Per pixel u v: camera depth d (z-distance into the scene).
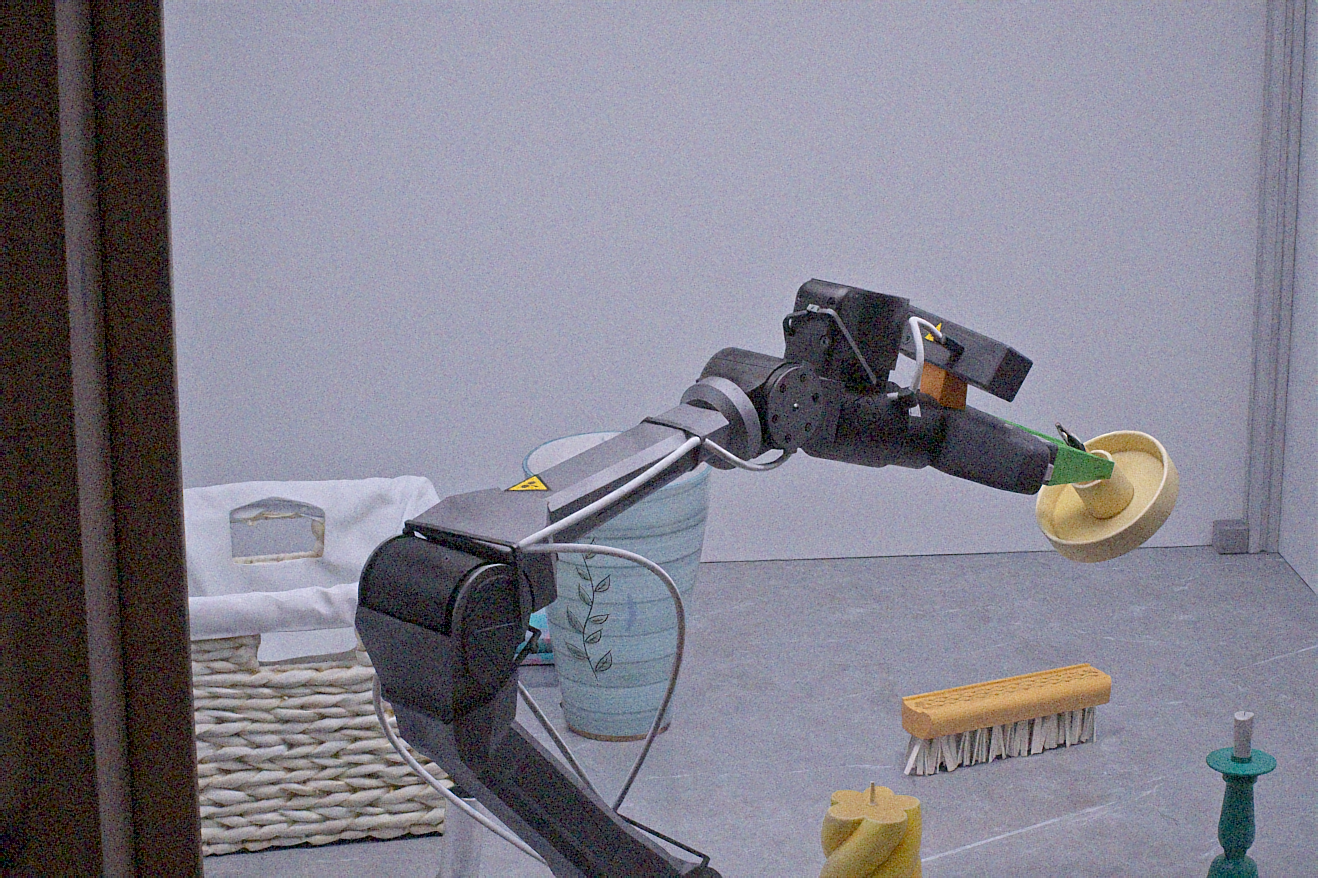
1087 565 2.850
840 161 2.766
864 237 2.788
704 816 2.278
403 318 2.766
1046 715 2.383
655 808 2.292
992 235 2.799
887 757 2.390
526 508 1.686
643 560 1.730
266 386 2.771
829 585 2.796
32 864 0.472
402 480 2.405
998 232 2.799
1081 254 2.813
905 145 2.768
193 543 2.357
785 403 1.816
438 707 1.660
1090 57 2.762
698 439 1.762
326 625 2.155
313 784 2.200
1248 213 2.818
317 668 2.173
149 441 0.525
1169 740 2.421
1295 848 2.211
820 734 2.438
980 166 2.780
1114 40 2.760
